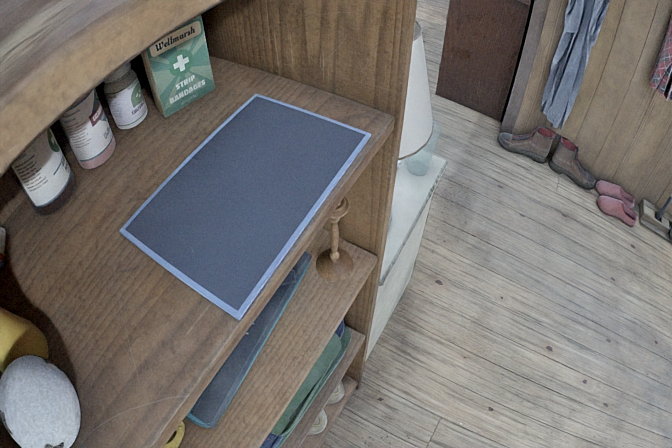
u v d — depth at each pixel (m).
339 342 0.761
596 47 1.371
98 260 0.309
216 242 0.319
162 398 0.239
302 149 0.387
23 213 0.343
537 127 1.795
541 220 1.637
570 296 1.392
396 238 0.819
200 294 0.293
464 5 1.731
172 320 0.278
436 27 2.808
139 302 0.286
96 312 0.277
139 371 0.250
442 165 0.952
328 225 0.648
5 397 0.156
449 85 2.111
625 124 1.498
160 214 0.338
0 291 0.279
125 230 0.326
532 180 1.792
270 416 0.470
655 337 1.223
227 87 0.466
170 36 0.374
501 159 1.878
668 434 0.935
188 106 0.444
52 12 0.100
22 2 0.135
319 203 0.345
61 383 0.195
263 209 0.341
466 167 1.837
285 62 0.460
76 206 0.349
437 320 1.362
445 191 1.741
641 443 0.950
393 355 1.286
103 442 0.212
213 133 0.405
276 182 0.360
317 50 0.422
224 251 0.314
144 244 0.317
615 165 1.669
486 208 1.680
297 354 0.527
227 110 0.435
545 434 1.062
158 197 0.350
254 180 0.362
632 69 1.307
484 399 1.169
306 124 0.411
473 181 1.781
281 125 0.411
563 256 1.515
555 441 1.039
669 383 1.075
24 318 0.240
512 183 1.776
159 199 0.349
